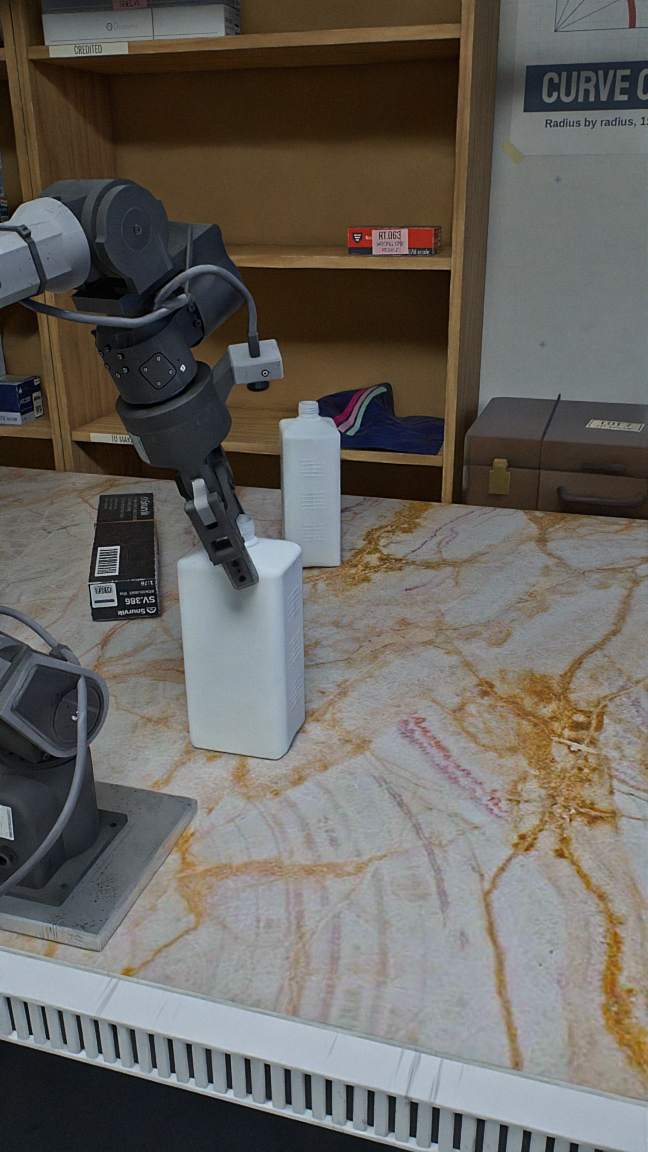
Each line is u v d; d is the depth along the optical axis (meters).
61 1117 1.416
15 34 1.648
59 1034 0.602
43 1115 1.419
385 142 1.816
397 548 1.305
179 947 0.628
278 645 0.786
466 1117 0.523
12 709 0.593
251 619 0.779
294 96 1.832
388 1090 0.532
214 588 0.778
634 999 0.585
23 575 1.227
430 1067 0.545
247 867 0.701
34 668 0.600
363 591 1.169
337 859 0.708
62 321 1.850
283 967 0.611
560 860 0.705
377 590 1.172
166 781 0.802
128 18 1.601
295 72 1.815
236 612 0.781
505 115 1.747
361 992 0.592
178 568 0.783
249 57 1.666
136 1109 1.427
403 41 1.492
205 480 0.697
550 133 1.736
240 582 0.749
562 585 1.181
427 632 1.062
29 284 0.555
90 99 1.864
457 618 1.095
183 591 0.788
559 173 1.758
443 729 0.874
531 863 0.702
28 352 2.206
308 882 0.685
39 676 0.603
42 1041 0.608
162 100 1.905
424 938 0.634
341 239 1.908
